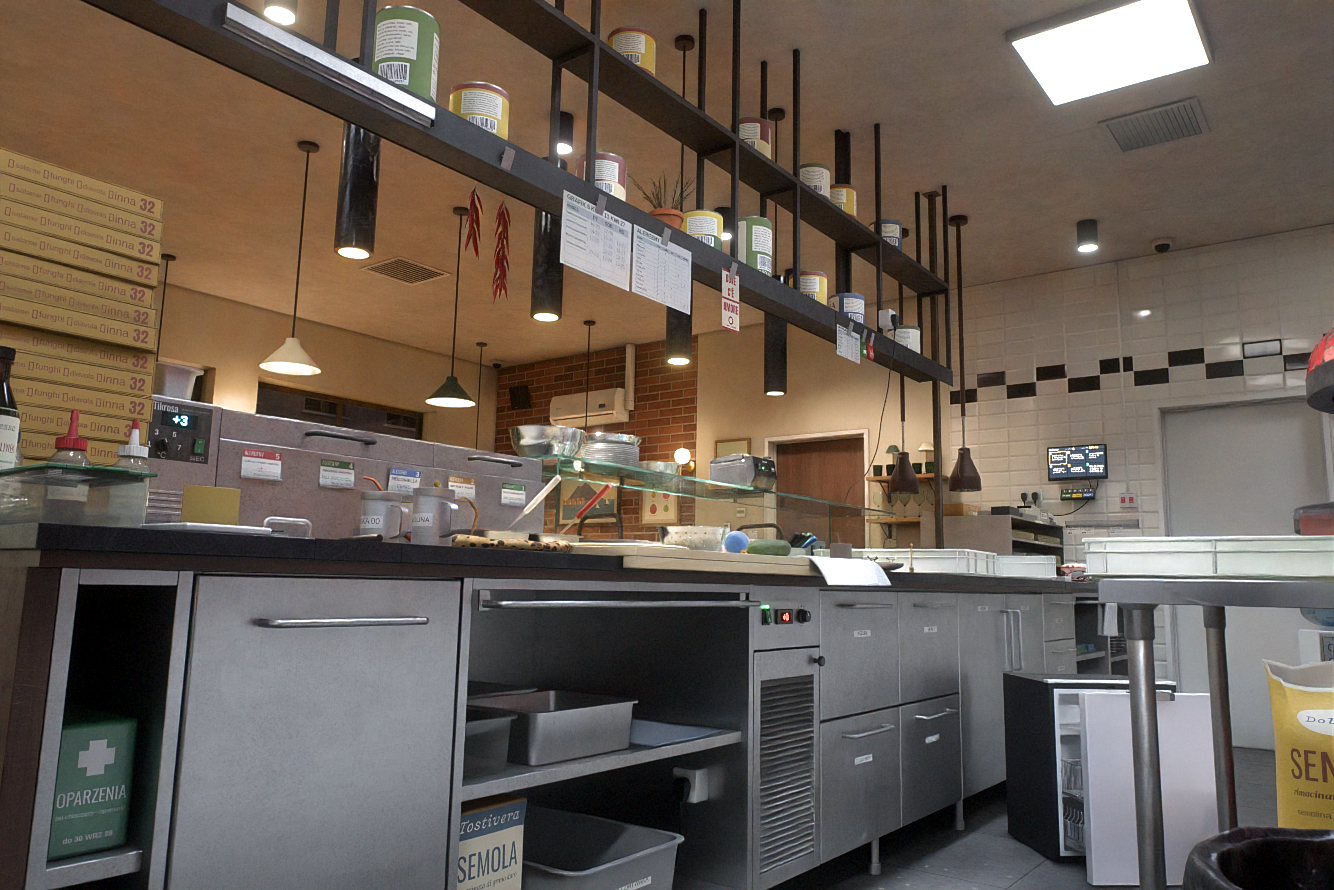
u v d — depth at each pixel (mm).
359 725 1433
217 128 4612
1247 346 5670
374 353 8509
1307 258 5544
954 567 3379
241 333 7523
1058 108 4251
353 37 3811
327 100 2195
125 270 1702
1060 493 6205
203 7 1836
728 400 7908
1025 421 6404
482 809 1711
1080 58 3768
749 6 3552
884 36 3726
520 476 2550
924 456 6804
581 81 4108
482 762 1823
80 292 1636
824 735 2567
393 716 1482
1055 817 3086
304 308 7670
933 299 5099
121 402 1653
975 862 3064
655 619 2486
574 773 1820
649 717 2455
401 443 2249
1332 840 1045
